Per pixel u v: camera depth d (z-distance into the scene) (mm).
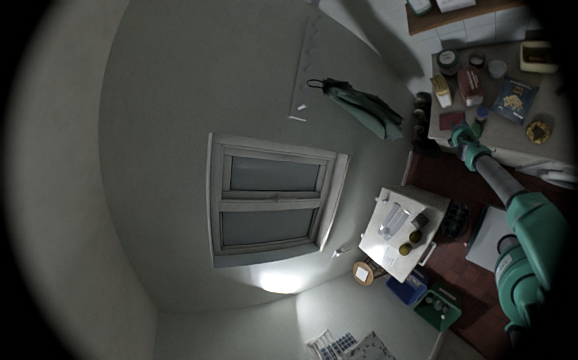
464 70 302
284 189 867
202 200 545
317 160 888
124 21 191
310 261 971
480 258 385
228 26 398
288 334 659
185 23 322
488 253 343
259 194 782
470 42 244
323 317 822
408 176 1344
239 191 733
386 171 1096
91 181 255
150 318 387
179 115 430
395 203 816
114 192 353
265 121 578
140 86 327
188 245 556
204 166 519
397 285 1046
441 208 569
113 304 198
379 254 853
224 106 495
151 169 424
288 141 645
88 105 202
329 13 521
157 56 322
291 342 595
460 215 671
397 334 542
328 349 462
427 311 626
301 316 829
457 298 467
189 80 410
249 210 759
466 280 498
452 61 338
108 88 258
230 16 383
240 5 378
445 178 940
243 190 756
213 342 480
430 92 893
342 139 778
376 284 1162
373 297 993
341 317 812
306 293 1078
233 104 507
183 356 309
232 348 478
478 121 327
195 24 341
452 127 376
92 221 239
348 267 1338
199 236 572
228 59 446
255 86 521
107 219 327
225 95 485
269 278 844
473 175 677
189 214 532
